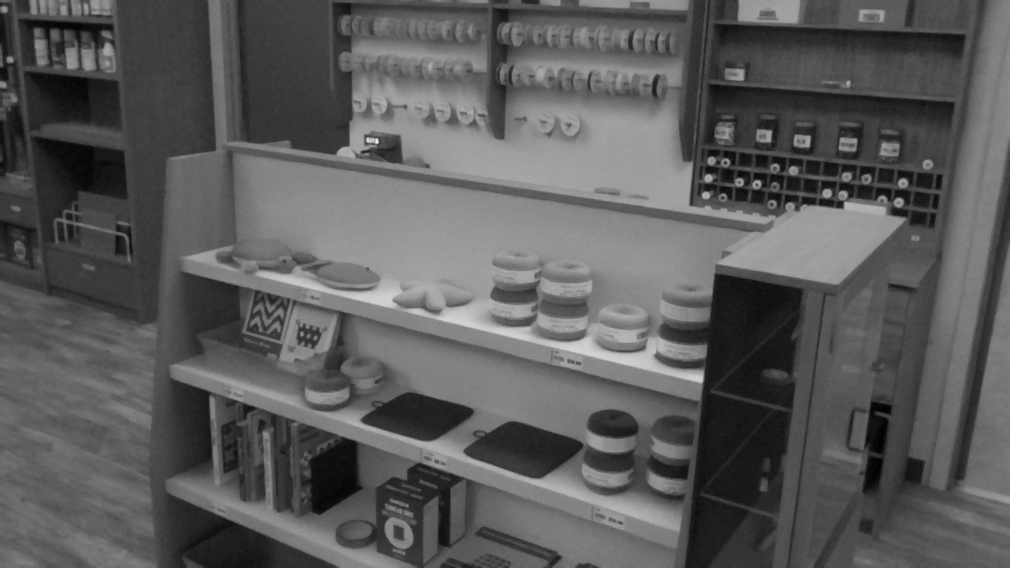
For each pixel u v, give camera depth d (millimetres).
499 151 4141
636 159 3804
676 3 3572
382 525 2222
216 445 2501
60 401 4203
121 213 5308
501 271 1994
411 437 2121
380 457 2507
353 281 2219
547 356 1914
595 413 1925
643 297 1985
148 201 5074
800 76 3518
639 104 3744
